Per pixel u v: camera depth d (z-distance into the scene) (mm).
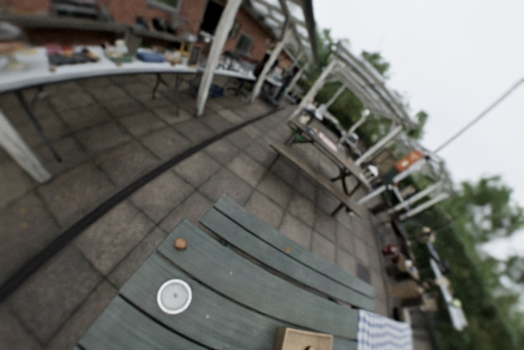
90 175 766
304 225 1740
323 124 7961
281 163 2379
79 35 856
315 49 3144
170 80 2308
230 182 1558
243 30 3680
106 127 1051
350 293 885
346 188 2240
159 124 1494
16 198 340
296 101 7450
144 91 1703
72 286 390
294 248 919
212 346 237
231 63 2141
